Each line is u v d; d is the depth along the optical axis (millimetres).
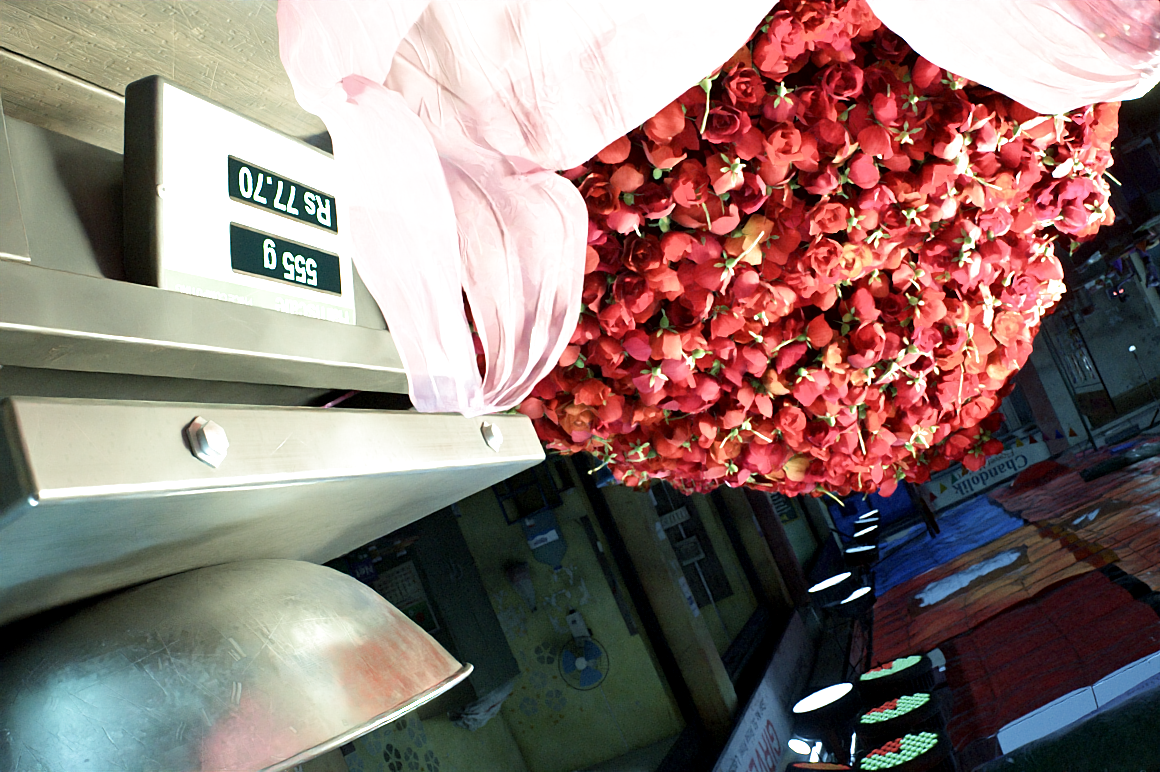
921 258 799
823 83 688
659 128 675
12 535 238
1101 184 823
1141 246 7264
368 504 468
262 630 377
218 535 375
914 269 846
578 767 7227
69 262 331
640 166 721
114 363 317
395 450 423
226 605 381
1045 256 858
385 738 5829
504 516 7076
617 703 7160
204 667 350
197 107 387
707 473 965
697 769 3971
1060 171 781
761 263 788
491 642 6708
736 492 6971
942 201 761
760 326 841
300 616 396
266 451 331
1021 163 768
